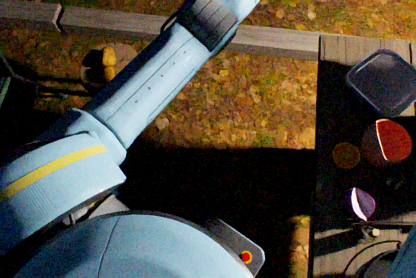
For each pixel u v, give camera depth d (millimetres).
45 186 380
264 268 1386
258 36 1887
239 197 1638
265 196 1634
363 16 2021
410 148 834
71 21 1976
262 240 1556
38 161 387
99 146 450
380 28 1983
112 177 433
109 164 444
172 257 329
